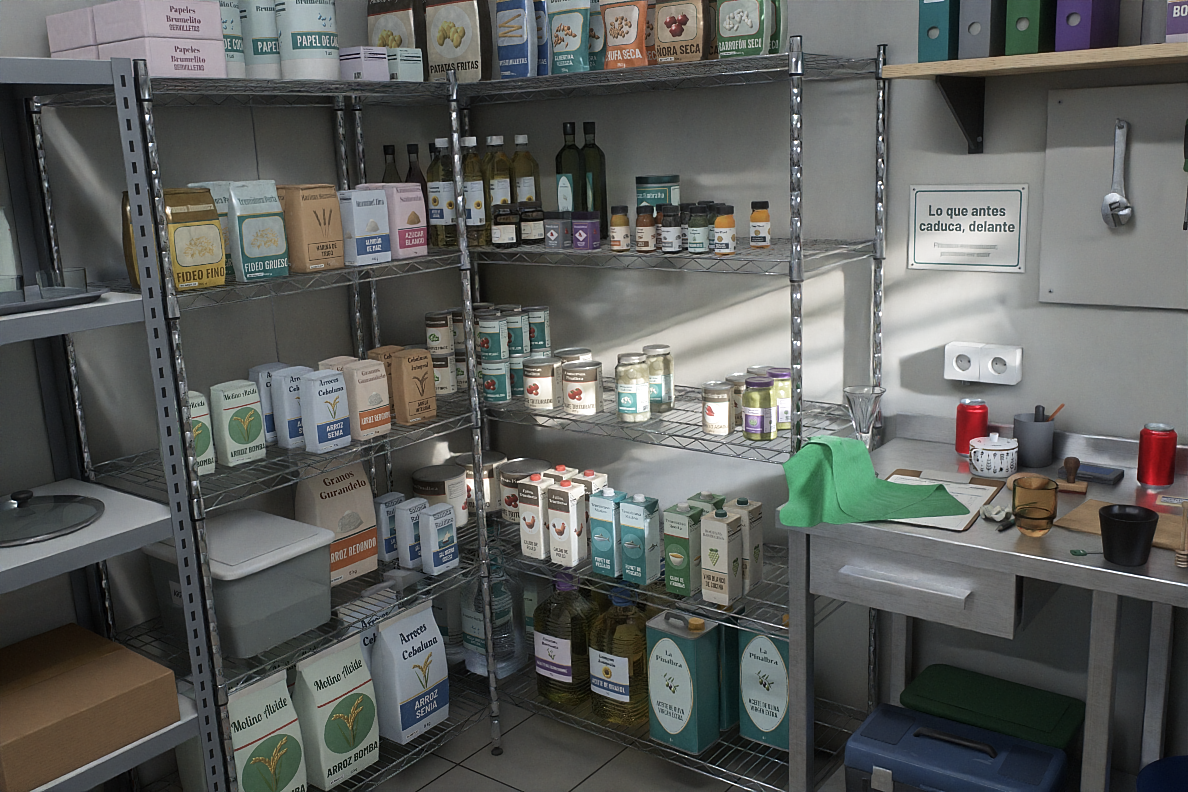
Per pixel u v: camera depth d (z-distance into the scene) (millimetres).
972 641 2628
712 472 2991
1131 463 2309
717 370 2915
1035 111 2304
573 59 2496
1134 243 2223
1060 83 2263
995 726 2334
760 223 2450
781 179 2691
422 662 2779
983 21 2070
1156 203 2184
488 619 2912
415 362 2657
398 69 2533
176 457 2121
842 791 2421
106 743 2081
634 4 2381
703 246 2388
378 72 2484
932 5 2122
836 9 2521
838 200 2611
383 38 2836
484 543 2866
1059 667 2511
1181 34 1906
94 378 2451
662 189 2707
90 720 2051
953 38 2139
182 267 2133
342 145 2890
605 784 2840
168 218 2109
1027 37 2029
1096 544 1904
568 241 2632
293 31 2318
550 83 2504
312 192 2365
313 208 2363
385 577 2714
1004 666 2591
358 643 2664
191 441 2148
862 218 2584
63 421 2394
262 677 2346
